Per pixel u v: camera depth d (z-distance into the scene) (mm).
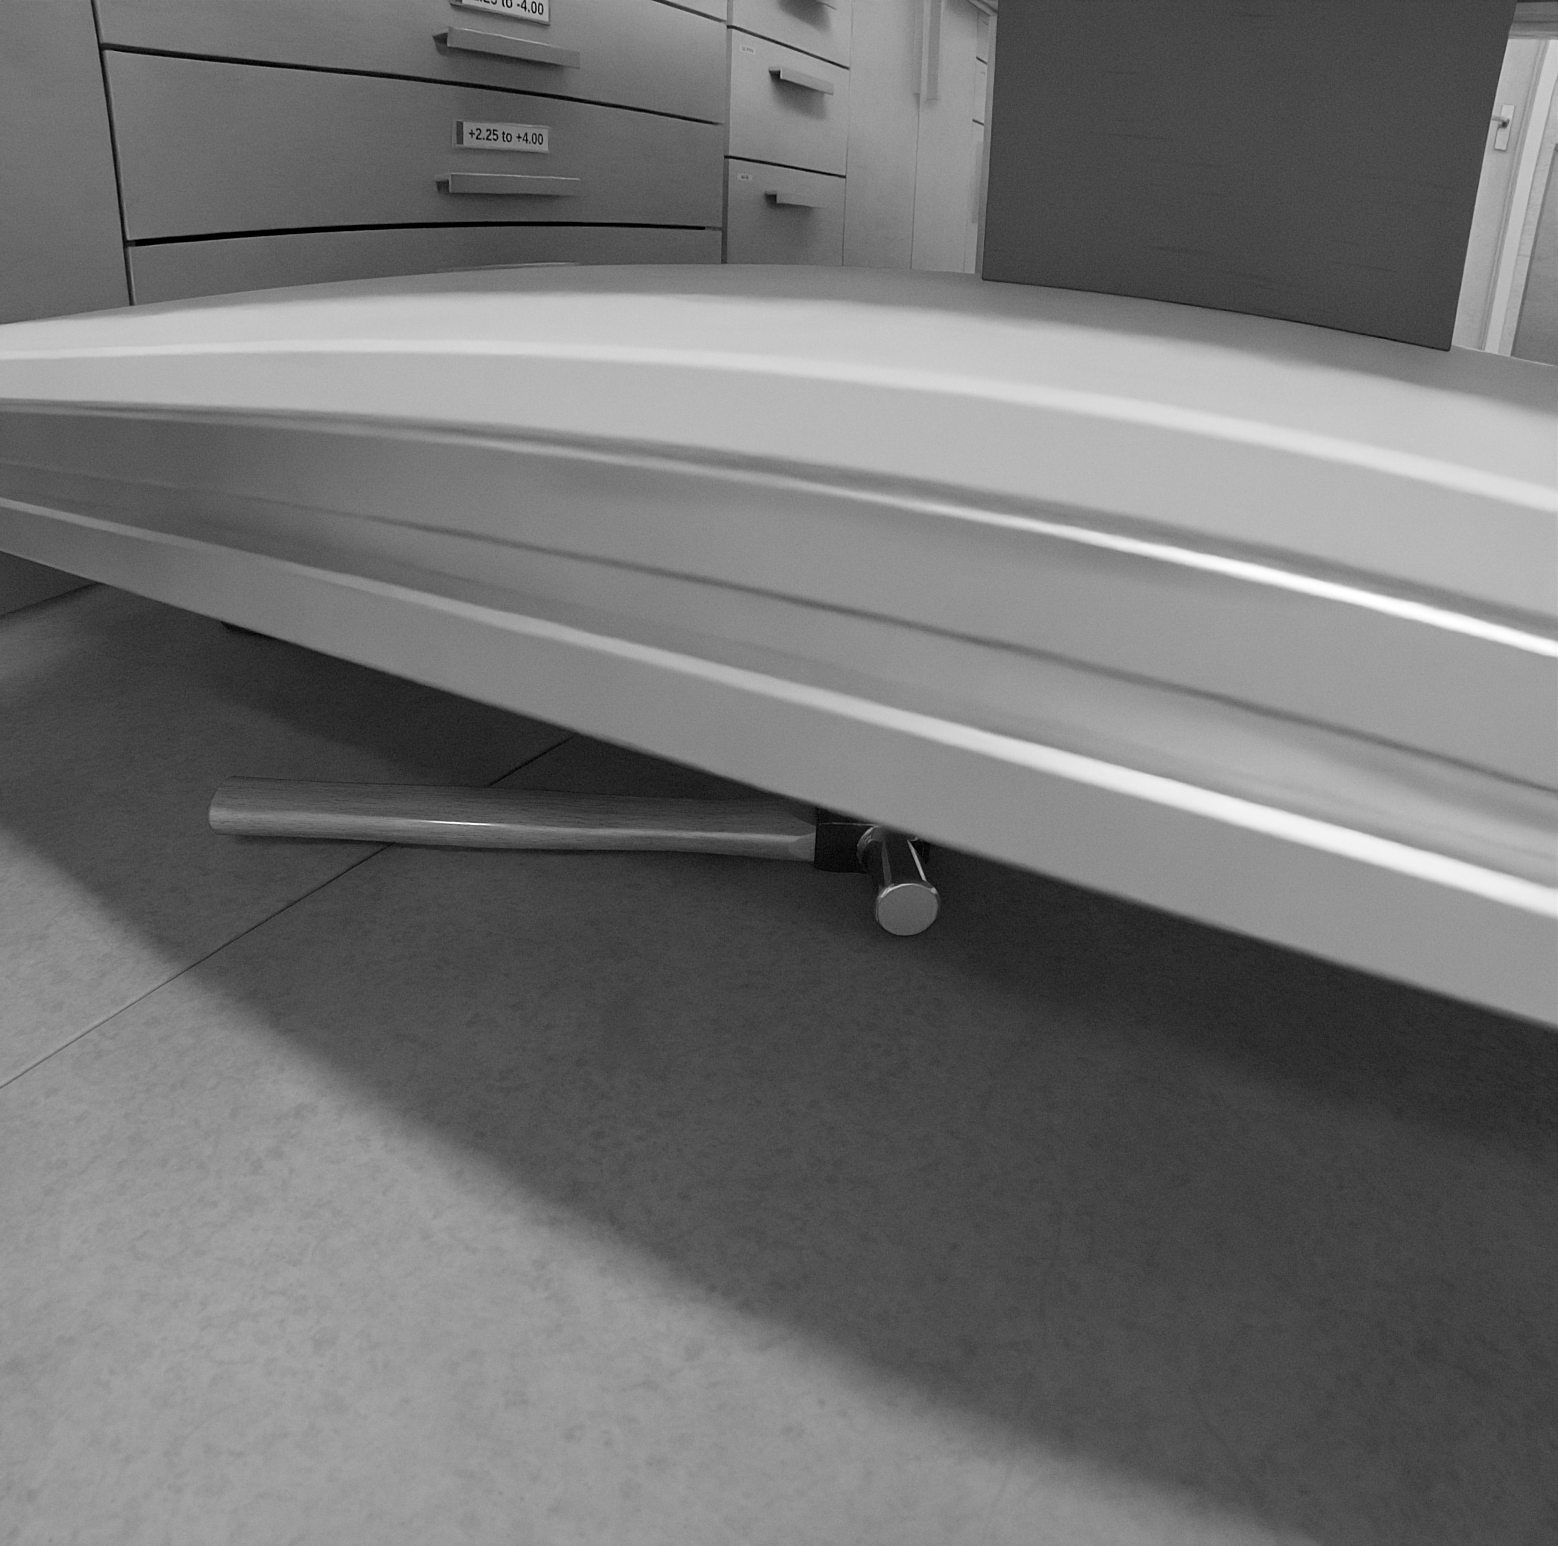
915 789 118
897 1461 217
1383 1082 330
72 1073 309
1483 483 76
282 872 428
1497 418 135
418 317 181
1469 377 267
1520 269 2979
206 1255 254
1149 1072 339
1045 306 317
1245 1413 224
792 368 105
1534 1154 294
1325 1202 284
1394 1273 258
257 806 426
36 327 344
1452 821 96
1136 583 96
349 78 792
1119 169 718
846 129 1680
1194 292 731
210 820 424
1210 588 92
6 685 599
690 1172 298
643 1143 307
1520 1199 278
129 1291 239
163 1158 282
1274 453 84
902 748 116
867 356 111
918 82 1837
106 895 403
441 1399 225
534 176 1001
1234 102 653
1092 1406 229
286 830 428
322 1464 205
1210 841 102
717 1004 367
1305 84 623
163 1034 331
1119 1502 205
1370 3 578
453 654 148
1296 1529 195
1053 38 696
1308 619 88
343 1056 331
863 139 1741
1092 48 685
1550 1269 253
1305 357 210
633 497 121
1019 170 756
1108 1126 317
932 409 99
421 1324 244
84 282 655
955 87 2016
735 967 386
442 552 154
